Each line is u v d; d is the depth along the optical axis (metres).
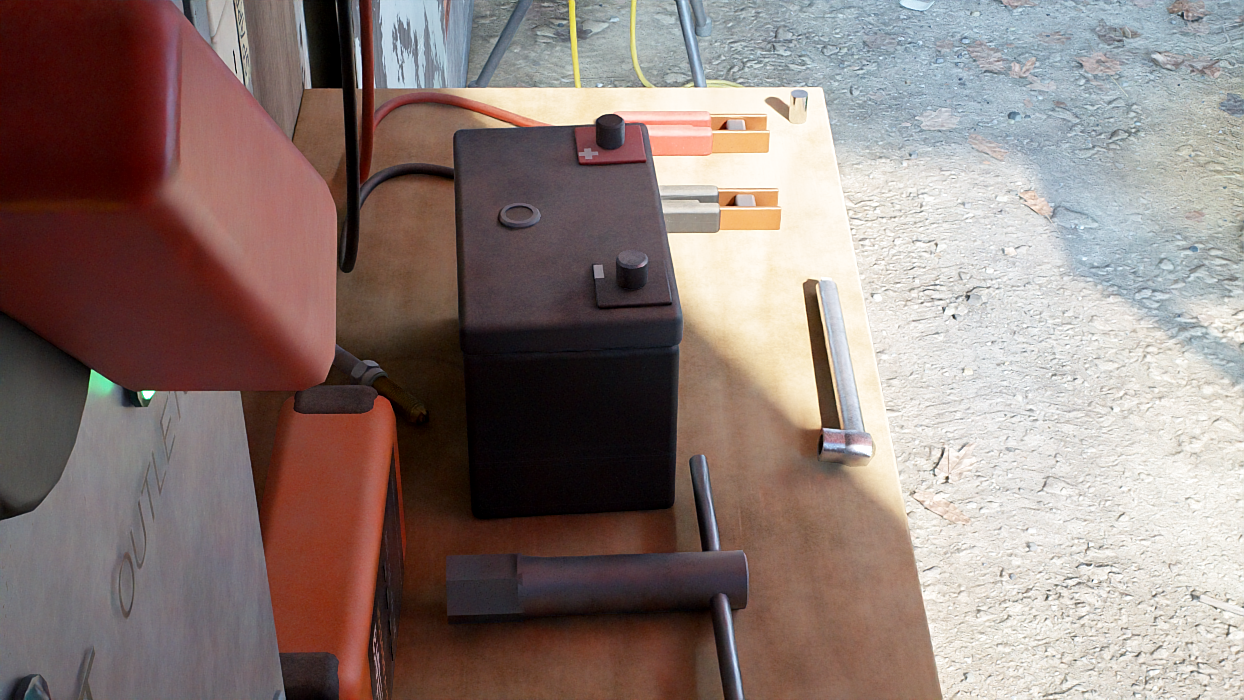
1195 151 2.748
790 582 0.784
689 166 1.035
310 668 0.627
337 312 0.928
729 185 1.020
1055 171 2.709
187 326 0.151
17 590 0.198
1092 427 2.264
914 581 0.785
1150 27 3.044
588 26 3.035
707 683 0.740
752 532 0.807
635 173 0.835
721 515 0.815
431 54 2.408
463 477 0.834
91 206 0.115
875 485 0.831
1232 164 2.721
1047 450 2.232
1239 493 2.170
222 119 0.129
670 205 0.976
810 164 1.037
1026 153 2.748
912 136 2.781
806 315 0.929
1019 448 2.234
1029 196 2.650
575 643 0.756
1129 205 2.639
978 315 2.439
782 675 0.743
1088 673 1.957
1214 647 1.985
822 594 0.778
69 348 0.160
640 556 0.763
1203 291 2.478
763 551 0.798
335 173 1.027
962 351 2.379
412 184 1.019
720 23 3.041
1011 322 2.428
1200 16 3.078
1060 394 2.314
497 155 0.846
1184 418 2.274
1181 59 2.959
